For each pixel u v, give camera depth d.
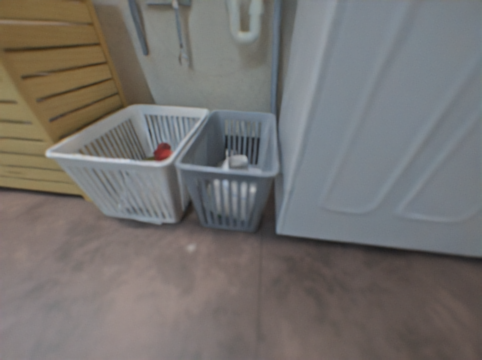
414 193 0.351
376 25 0.215
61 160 0.410
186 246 0.483
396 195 0.361
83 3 0.515
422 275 0.440
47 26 0.431
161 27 0.623
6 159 0.525
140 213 0.520
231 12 0.530
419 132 0.283
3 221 0.529
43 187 0.584
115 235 0.503
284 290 0.407
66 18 0.469
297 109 0.355
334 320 0.367
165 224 0.535
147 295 0.392
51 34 0.440
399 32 0.215
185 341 0.336
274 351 0.329
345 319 0.368
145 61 0.693
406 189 0.350
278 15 0.523
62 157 0.396
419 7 0.202
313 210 0.413
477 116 0.259
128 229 0.519
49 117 0.453
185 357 0.320
